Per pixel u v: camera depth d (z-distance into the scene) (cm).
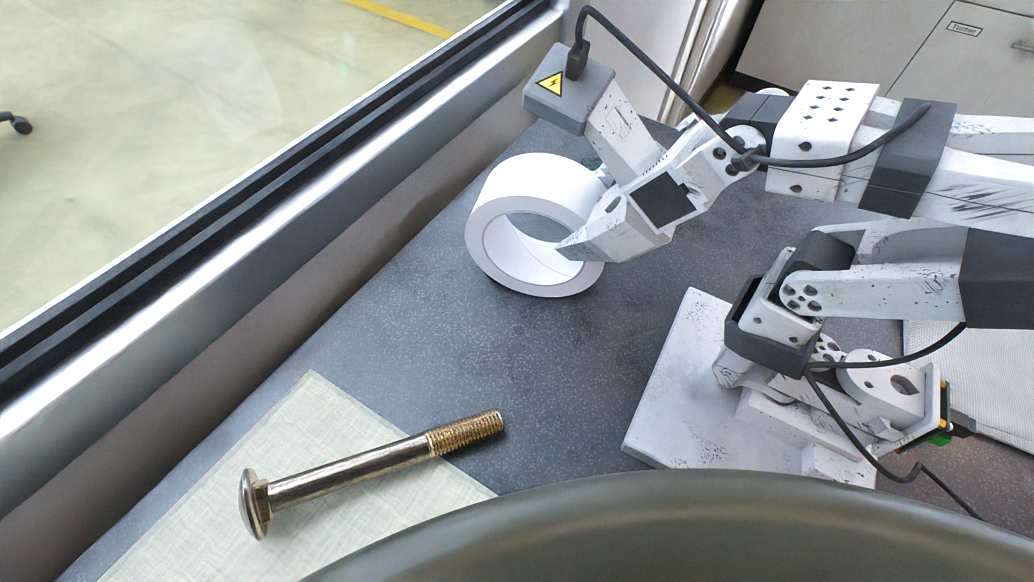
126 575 29.0
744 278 45.1
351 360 38.2
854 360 30.0
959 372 39.4
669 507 9.9
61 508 33.2
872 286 23.2
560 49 26.4
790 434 33.6
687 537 9.9
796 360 27.7
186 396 38.0
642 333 41.0
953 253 24.0
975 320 21.2
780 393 33.1
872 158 20.2
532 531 9.5
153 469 38.6
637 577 10.1
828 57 198.8
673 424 34.9
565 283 40.4
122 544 30.0
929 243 24.4
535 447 34.9
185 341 33.7
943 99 188.5
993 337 41.0
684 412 35.4
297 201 38.1
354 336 39.4
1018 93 176.9
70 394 28.5
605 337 40.6
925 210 20.1
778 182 22.7
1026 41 167.7
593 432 35.8
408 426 35.3
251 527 27.9
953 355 40.5
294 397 36.0
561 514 9.7
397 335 39.7
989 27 170.0
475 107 52.3
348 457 31.5
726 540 10.0
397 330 40.0
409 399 36.5
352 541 30.7
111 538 30.2
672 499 10.0
